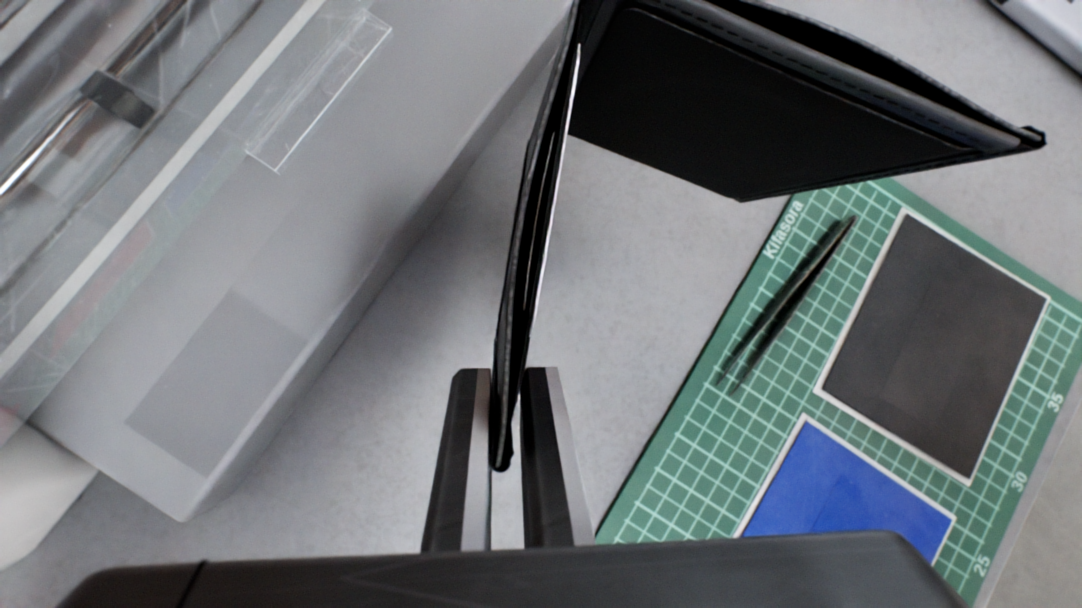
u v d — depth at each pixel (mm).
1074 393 282
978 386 271
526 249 112
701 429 257
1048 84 305
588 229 267
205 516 234
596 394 257
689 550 56
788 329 268
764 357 265
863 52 91
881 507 258
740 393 261
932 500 264
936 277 276
